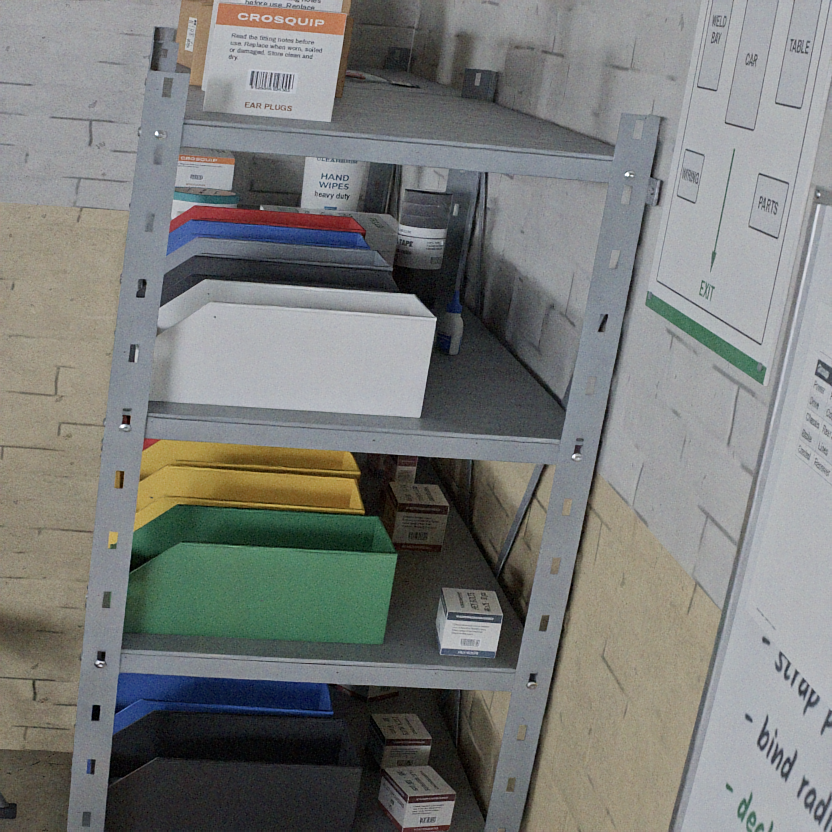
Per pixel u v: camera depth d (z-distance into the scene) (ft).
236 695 7.504
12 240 11.659
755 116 4.890
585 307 6.551
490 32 8.924
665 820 5.031
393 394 6.136
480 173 8.790
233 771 6.520
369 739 7.556
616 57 6.471
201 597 6.283
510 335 7.739
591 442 6.074
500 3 8.746
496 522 7.613
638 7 6.239
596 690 5.870
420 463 9.015
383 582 6.354
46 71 11.335
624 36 6.389
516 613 7.082
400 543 7.554
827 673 3.894
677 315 5.413
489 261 8.348
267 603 6.323
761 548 4.380
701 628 4.938
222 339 5.997
